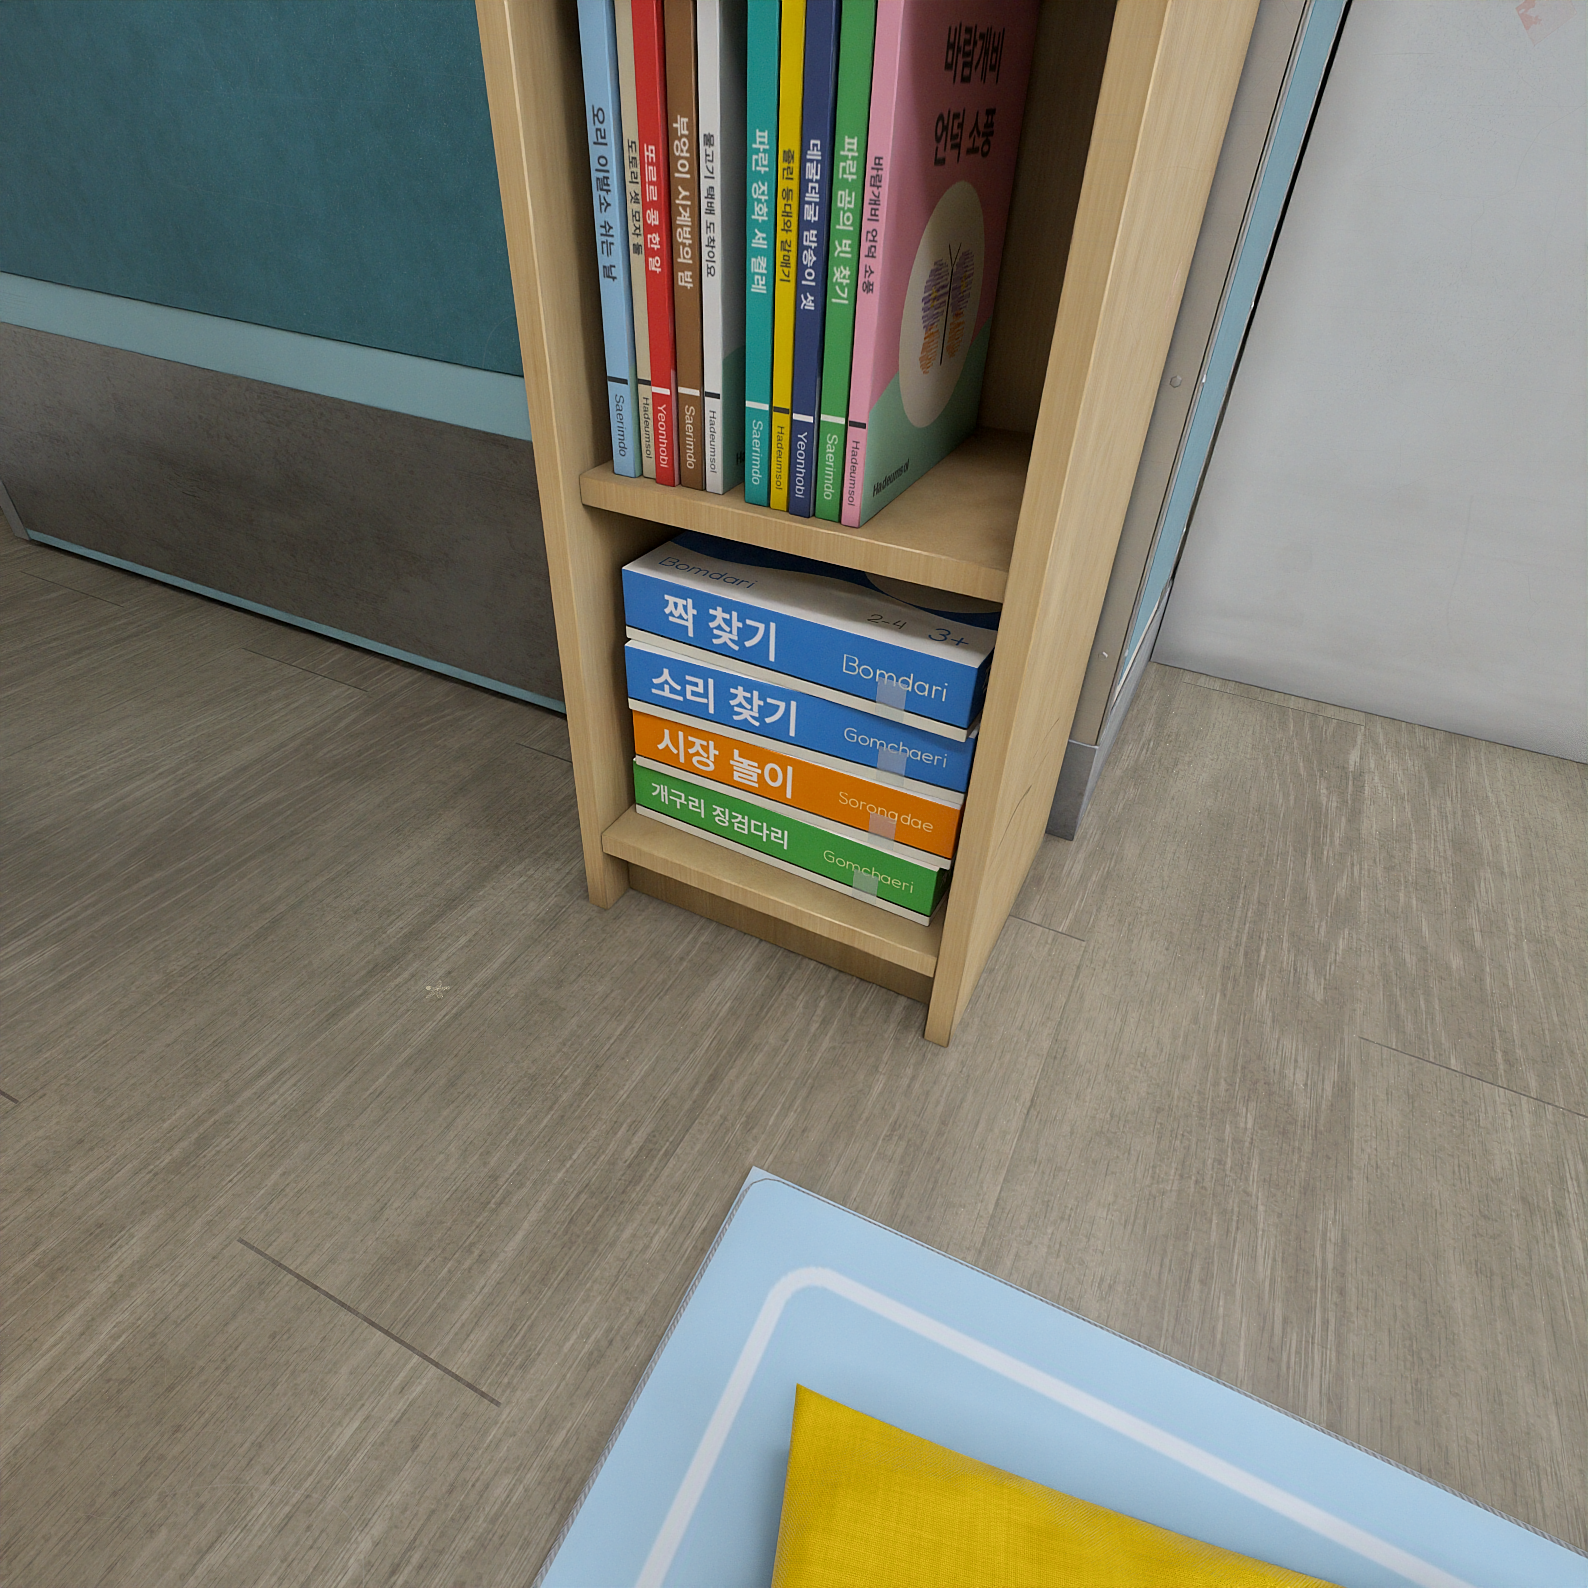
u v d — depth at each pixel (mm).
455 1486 454
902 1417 477
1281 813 893
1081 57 547
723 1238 546
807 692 592
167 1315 511
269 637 1088
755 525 530
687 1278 533
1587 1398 506
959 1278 532
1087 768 803
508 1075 634
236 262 838
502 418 800
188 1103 610
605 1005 683
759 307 478
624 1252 543
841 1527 389
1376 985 726
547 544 585
